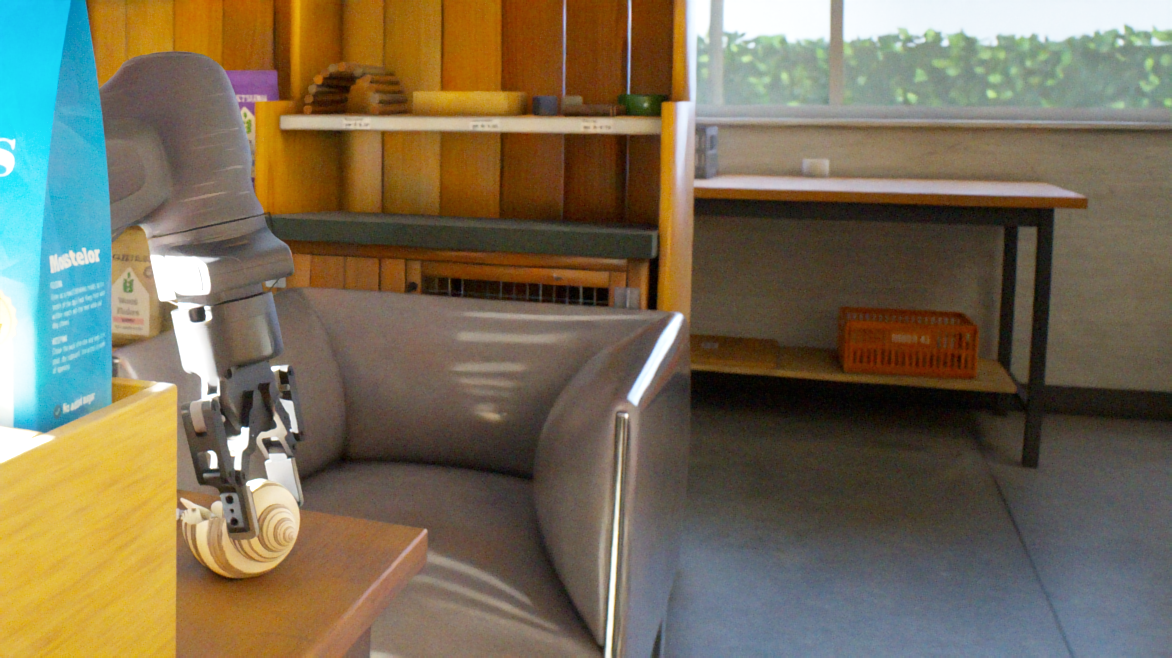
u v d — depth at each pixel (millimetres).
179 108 883
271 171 2676
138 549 668
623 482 1366
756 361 3950
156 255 899
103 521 632
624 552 1367
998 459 3426
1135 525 2796
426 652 1482
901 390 4146
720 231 4447
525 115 2625
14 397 630
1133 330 3775
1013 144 3951
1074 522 2854
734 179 4075
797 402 4214
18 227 630
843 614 2416
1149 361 3751
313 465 1944
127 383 709
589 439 1414
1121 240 3789
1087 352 3849
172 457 703
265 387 907
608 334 1937
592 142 2759
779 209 3670
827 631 2339
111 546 640
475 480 1825
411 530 1002
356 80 3031
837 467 3433
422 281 2423
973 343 3707
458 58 2904
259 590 880
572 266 2268
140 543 670
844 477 3336
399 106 2815
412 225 2387
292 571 916
